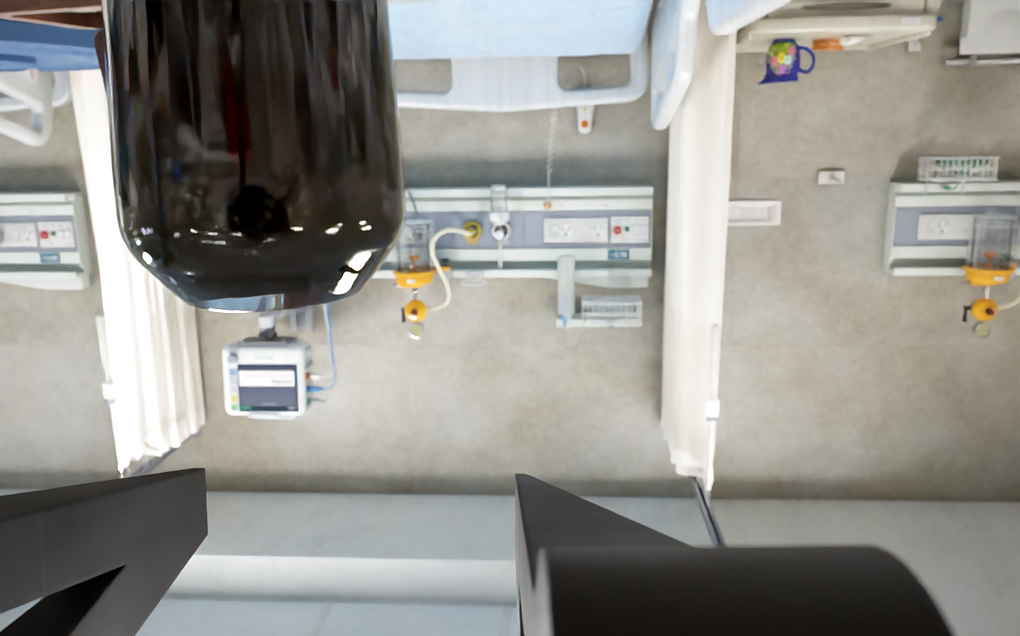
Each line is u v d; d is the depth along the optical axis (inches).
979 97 102.09
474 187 106.99
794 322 109.78
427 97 100.16
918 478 113.31
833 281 108.25
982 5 95.78
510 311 112.12
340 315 113.89
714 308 91.74
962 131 103.09
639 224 105.73
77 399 119.37
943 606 89.31
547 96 99.17
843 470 113.80
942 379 110.09
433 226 107.90
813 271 108.14
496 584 101.06
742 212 106.82
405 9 79.93
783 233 107.34
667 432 108.16
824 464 113.80
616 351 112.32
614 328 111.64
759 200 106.63
